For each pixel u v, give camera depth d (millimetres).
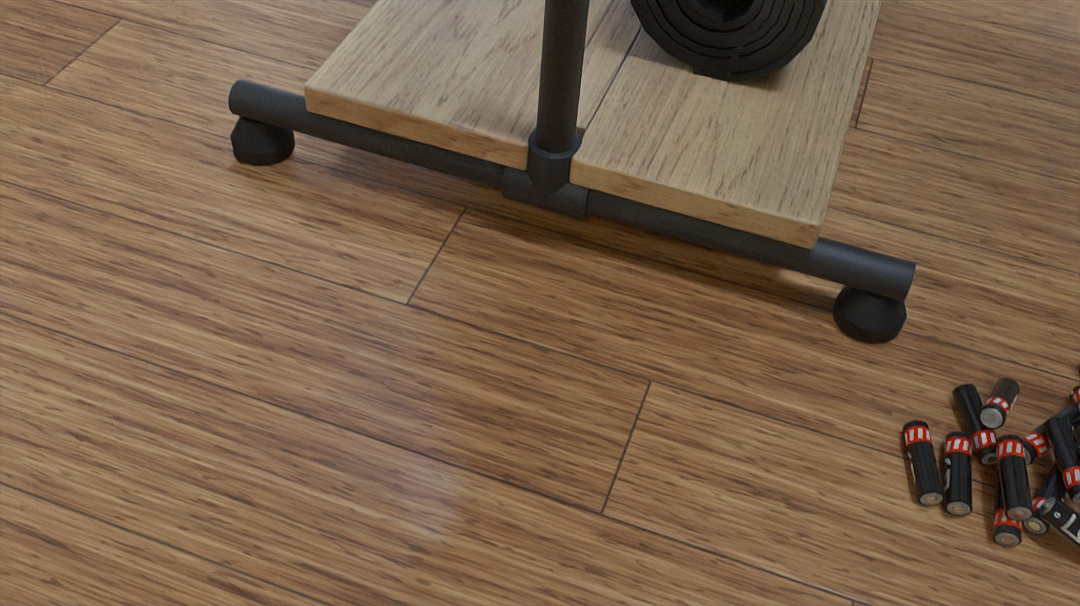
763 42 696
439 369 639
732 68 718
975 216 759
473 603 538
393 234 716
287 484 580
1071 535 563
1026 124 836
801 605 547
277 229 714
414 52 730
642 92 712
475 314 671
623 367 648
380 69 714
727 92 717
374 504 574
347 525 565
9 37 845
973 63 890
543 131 656
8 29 852
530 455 601
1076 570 569
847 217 751
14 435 592
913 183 780
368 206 733
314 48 856
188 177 744
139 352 637
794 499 590
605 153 667
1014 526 569
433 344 652
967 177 788
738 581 554
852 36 771
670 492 589
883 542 575
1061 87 873
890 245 734
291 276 685
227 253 696
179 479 579
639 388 637
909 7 944
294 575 544
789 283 704
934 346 672
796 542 572
